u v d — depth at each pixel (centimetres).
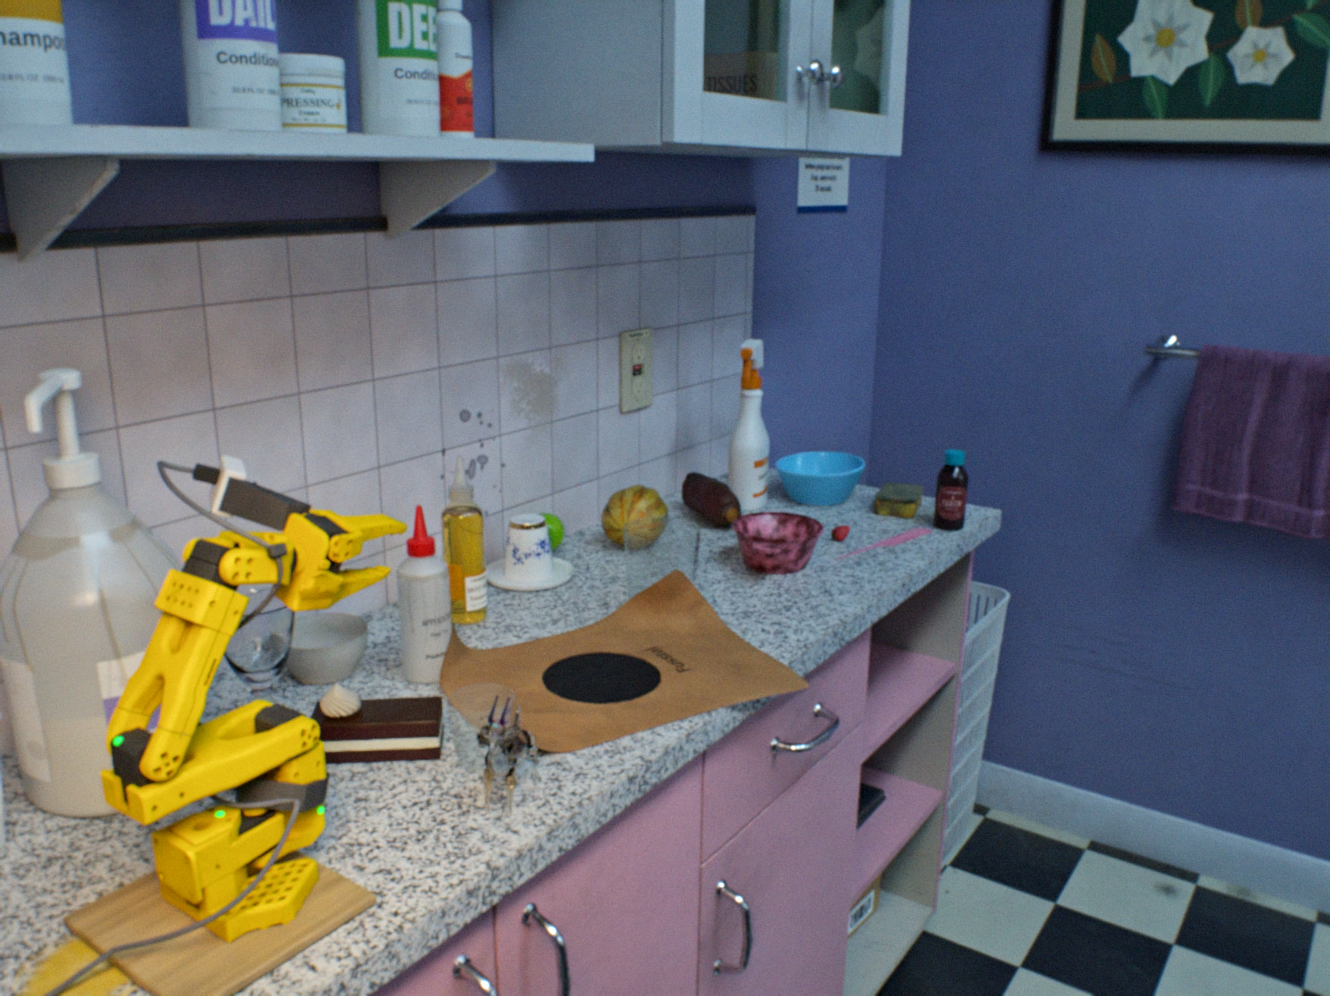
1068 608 238.5
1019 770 254.0
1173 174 206.7
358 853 87.6
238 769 74.7
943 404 244.4
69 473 88.1
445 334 139.1
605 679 118.8
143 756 69.6
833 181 219.6
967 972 204.0
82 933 75.8
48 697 87.6
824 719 140.5
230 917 75.2
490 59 138.2
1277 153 194.1
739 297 196.2
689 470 192.4
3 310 94.4
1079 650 239.2
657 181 171.7
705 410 193.3
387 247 128.9
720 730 113.3
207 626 71.2
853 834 156.7
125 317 103.9
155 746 69.2
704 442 194.9
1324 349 198.7
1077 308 222.9
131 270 103.6
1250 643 218.1
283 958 74.5
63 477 88.1
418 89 110.5
